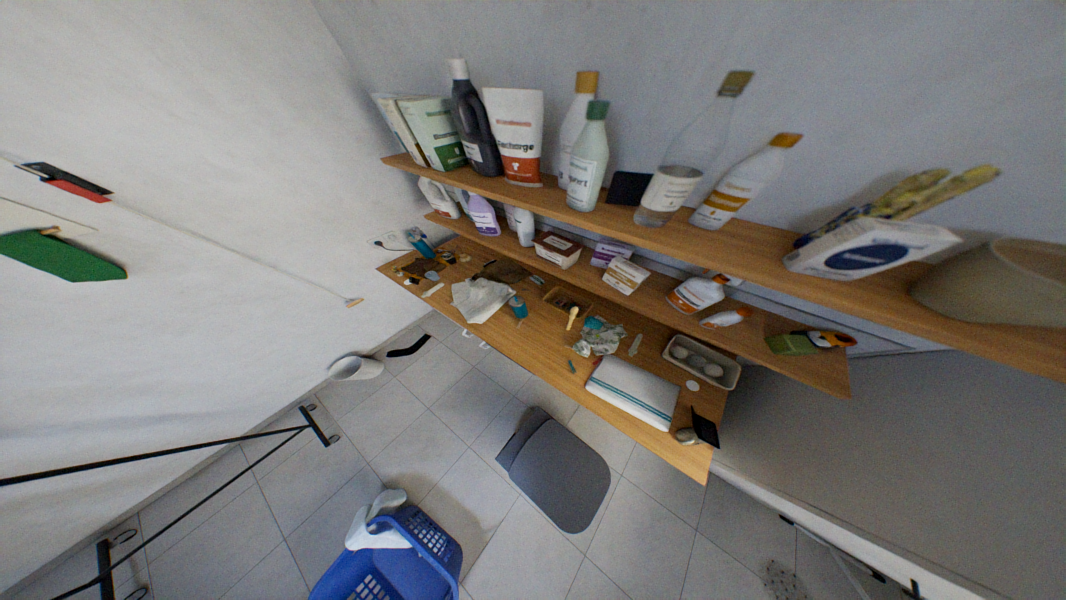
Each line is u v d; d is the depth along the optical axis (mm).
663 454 687
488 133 543
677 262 692
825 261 327
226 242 791
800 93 311
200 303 836
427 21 502
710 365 832
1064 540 276
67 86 478
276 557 1027
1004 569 292
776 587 974
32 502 824
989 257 255
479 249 1424
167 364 872
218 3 540
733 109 359
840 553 1027
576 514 880
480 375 1623
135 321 745
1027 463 326
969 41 229
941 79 252
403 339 1829
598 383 828
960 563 318
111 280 663
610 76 408
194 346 900
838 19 255
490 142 564
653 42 346
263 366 1157
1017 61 225
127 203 608
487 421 1417
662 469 1254
